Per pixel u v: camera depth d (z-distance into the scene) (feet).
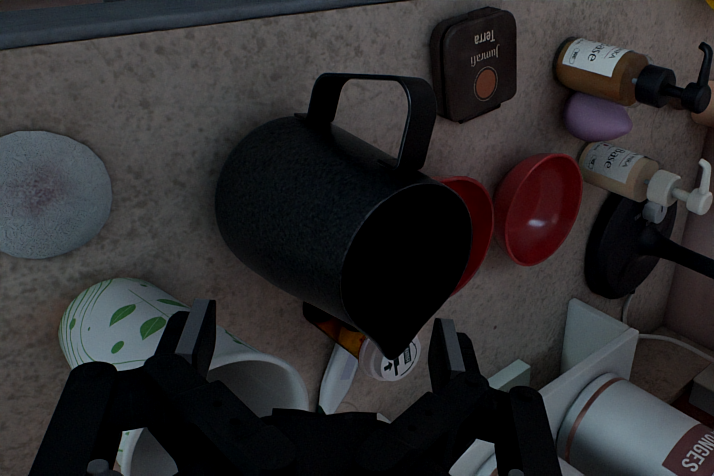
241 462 0.571
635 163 1.768
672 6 1.901
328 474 0.600
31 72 0.883
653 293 2.669
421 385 1.806
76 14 0.947
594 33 1.699
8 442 1.068
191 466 0.578
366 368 1.268
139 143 1.019
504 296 1.912
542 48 1.582
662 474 1.747
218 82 1.066
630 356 2.102
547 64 1.619
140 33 0.957
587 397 1.916
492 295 1.867
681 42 2.018
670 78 1.497
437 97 1.391
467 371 0.773
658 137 2.163
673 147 2.266
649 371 2.613
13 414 1.055
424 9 1.292
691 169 2.439
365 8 1.199
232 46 1.057
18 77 0.875
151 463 0.985
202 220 1.146
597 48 1.561
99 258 1.048
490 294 1.858
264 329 1.342
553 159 1.694
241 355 0.874
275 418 0.648
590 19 1.664
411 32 1.293
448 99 1.369
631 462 1.797
